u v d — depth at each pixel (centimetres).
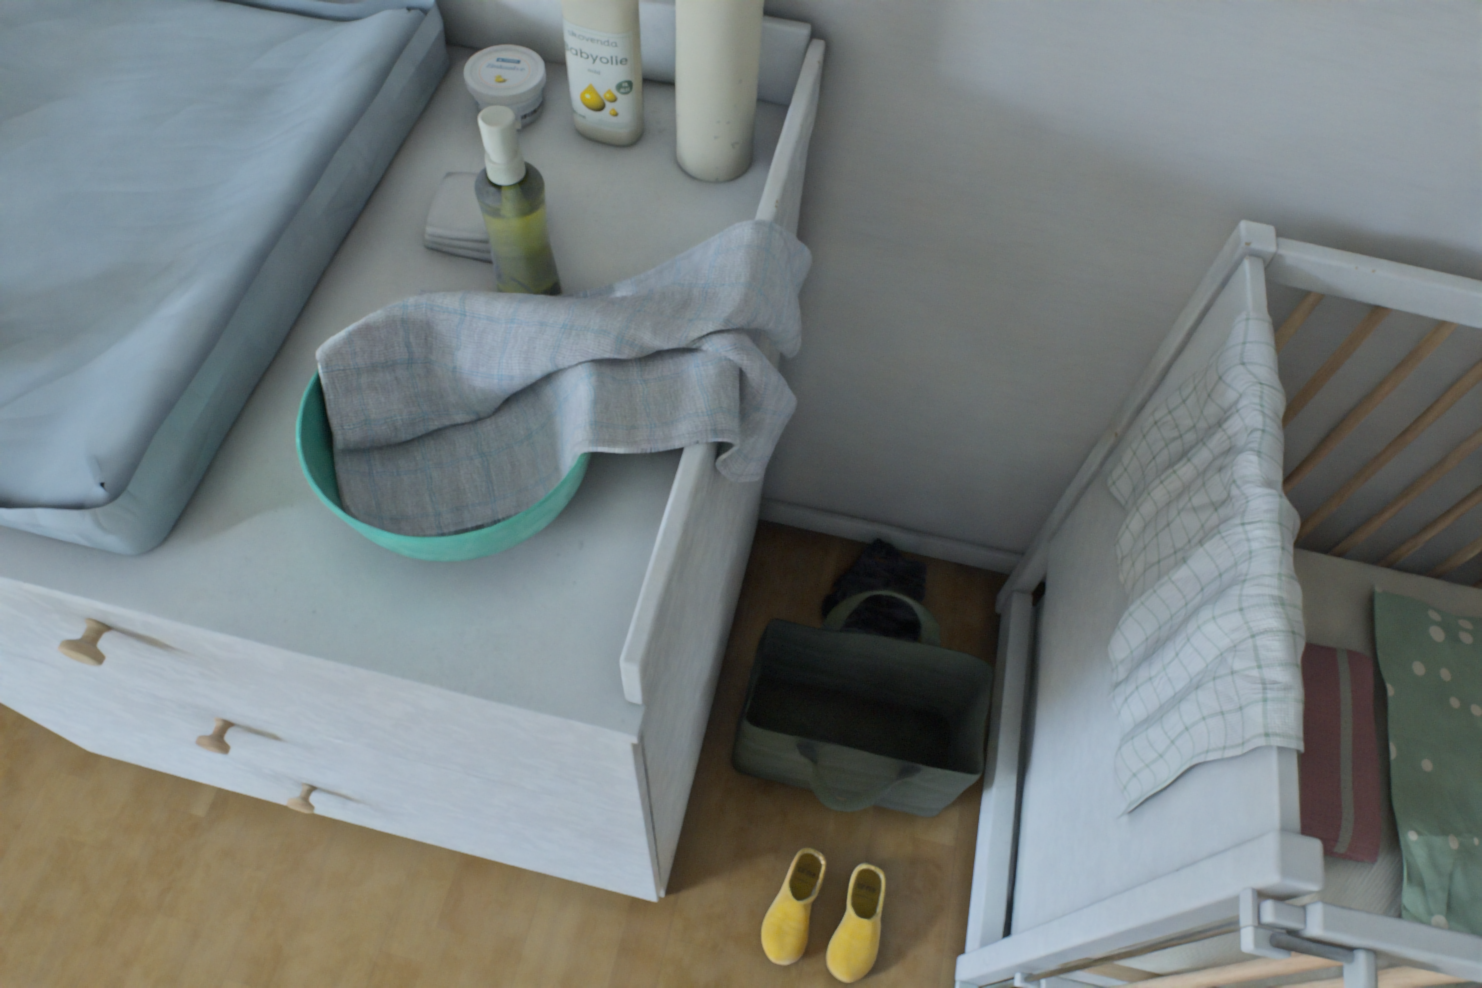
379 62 91.3
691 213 92.6
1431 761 115.3
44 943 137.8
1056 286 117.6
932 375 136.6
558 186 93.6
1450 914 106.5
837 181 111.7
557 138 97.0
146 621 72.0
